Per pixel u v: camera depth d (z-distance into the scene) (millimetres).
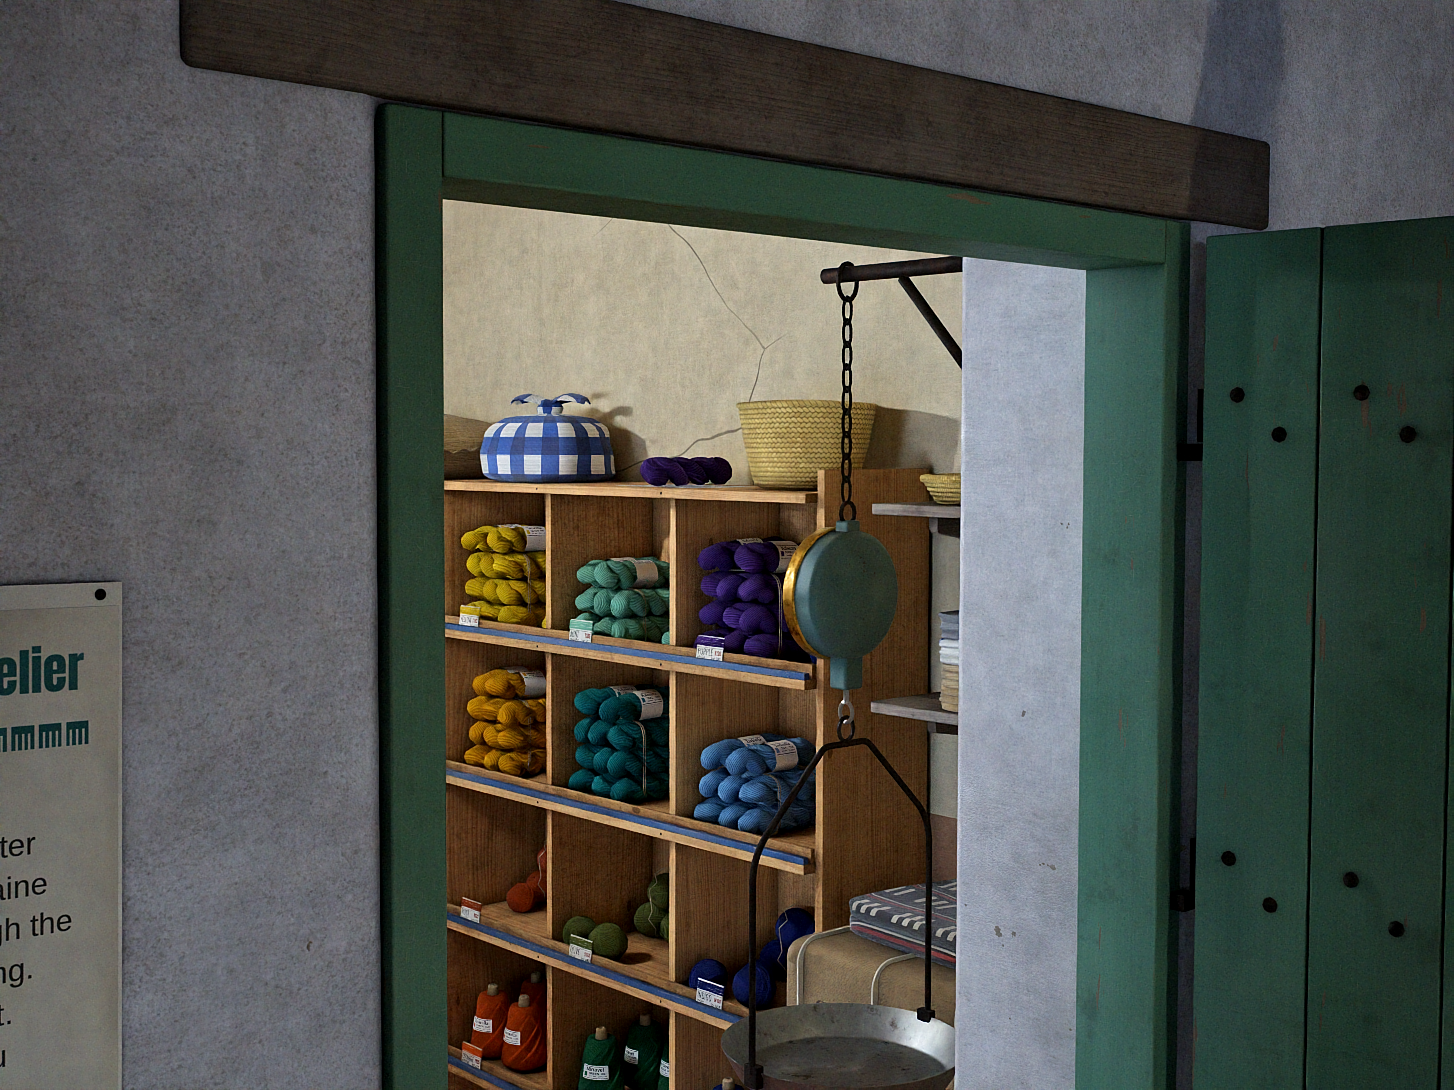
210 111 1222
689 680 4175
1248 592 1960
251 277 1248
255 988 1273
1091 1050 2104
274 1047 1285
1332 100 2225
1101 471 2065
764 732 4347
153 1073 1223
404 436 1333
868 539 2880
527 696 4837
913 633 3971
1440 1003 1836
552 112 1406
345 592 1310
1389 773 1860
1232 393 1959
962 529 2293
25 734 1149
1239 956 1984
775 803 4185
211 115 1222
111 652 1185
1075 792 2170
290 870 1288
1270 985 1960
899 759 3957
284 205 1263
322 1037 1312
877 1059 2995
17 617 1142
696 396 4588
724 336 4500
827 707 3794
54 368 1157
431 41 1328
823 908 3812
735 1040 2996
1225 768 1987
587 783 4528
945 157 1723
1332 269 1881
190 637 1229
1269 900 1952
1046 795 2203
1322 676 1906
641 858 4735
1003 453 2235
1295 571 1922
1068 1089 2193
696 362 4583
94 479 1178
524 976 5095
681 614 4149
